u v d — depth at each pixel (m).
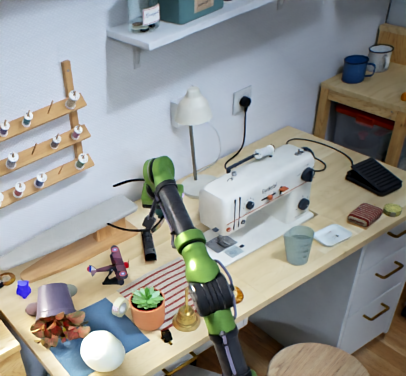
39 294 1.494
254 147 2.132
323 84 2.170
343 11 2.055
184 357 1.538
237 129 2.098
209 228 1.820
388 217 1.710
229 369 1.122
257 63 1.972
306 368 1.706
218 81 1.922
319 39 2.068
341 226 1.694
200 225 1.834
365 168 1.834
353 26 2.126
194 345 1.474
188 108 1.545
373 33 2.207
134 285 1.672
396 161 2.077
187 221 1.140
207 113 1.555
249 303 1.543
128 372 1.435
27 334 1.596
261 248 1.701
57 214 1.868
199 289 1.079
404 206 1.735
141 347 1.490
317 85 2.199
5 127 1.523
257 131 2.161
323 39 2.079
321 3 1.977
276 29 1.933
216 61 1.871
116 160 1.875
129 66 1.705
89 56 1.617
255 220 1.806
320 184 1.890
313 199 1.836
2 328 1.513
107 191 1.928
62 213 1.877
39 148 1.662
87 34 1.577
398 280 2.015
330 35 2.087
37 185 1.707
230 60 1.900
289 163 1.646
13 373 1.536
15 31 1.467
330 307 1.982
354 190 1.836
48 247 1.706
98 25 1.580
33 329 1.511
